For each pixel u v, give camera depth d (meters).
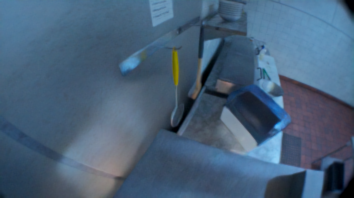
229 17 0.849
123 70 0.340
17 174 0.121
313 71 2.049
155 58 0.479
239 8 0.767
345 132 1.349
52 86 0.189
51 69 0.178
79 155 0.288
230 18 0.858
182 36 0.619
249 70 1.164
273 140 0.833
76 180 0.284
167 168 0.297
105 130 0.364
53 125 0.207
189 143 0.344
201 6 0.712
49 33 0.148
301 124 1.773
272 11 1.746
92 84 0.276
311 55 1.861
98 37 0.242
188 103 1.287
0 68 0.093
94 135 0.327
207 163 0.300
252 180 0.250
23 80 0.135
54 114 0.206
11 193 0.090
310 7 1.212
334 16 0.958
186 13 0.560
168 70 0.618
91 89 0.278
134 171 0.291
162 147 0.339
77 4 0.164
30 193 0.138
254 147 0.713
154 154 0.325
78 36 0.200
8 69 0.106
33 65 0.145
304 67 2.139
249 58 1.326
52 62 0.175
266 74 1.369
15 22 0.088
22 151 0.142
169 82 0.680
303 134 1.627
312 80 2.194
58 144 0.224
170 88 0.722
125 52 0.334
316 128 1.643
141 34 0.359
